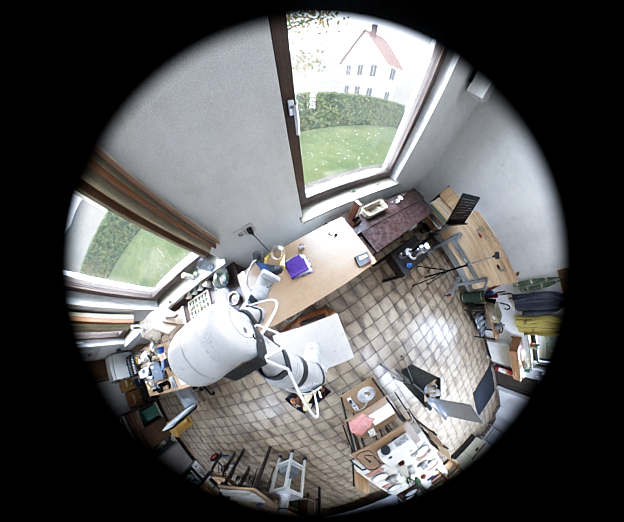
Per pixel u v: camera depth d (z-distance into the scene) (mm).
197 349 78
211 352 83
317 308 1531
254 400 1086
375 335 1391
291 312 668
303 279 727
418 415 865
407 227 983
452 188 1057
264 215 681
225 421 884
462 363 1057
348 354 602
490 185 572
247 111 204
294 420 993
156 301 614
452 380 986
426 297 1509
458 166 815
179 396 649
